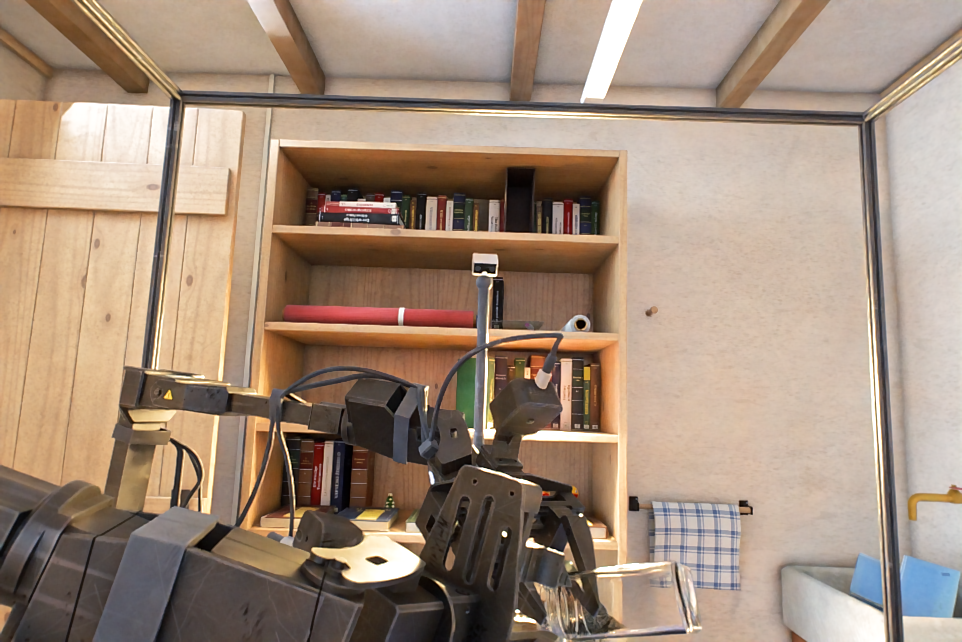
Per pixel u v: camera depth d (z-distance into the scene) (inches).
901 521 74.70
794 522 74.71
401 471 75.25
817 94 82.27
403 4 67.34
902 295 77.33
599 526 61.20
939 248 71.27
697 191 80.46
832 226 79.78
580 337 62.69
